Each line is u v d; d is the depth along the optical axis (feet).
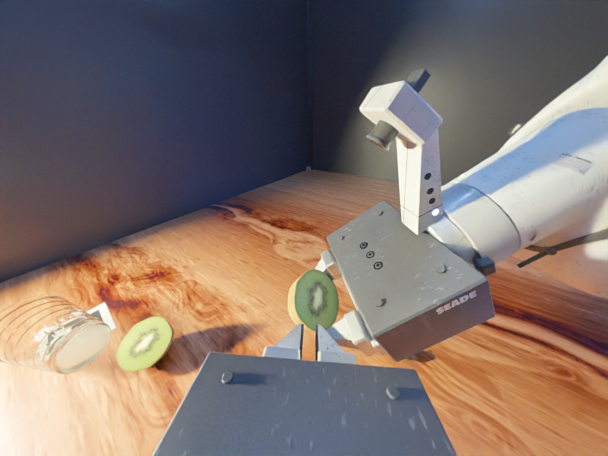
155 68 1.592
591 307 0.986
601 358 0.790
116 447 0.624
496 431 0.624
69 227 1.466
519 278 1.167
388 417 0.310
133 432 0.652
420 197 0.473
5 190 1.213
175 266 1.374
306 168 3.501
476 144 2.156
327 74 2.785
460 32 1.907
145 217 1.823
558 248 0.516
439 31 1.986
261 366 0.383
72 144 1.367
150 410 0.700
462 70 1.999
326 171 3.415
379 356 0.826
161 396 0.734
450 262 0.454
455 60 2.000
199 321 0.998
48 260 1.430
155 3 1.490
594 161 0.427
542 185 0.448
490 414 0.659
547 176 0.448
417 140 0.391
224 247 1.552
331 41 2.592
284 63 2.540
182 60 1.713
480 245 0.476
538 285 1.117
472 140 2.162
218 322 0.989
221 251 1.507
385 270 0.536
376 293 0.505
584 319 0.934
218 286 1.198
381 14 2.195
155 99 1.645
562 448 0.588
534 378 0.741
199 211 2.160
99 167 1.501
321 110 3.047
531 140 0.505
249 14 2.039
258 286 1.187
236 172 2.436
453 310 0.432
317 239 1.602
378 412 0.316
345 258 0.650
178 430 0.290
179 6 1.601
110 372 0.810
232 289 1.174
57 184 1.365
